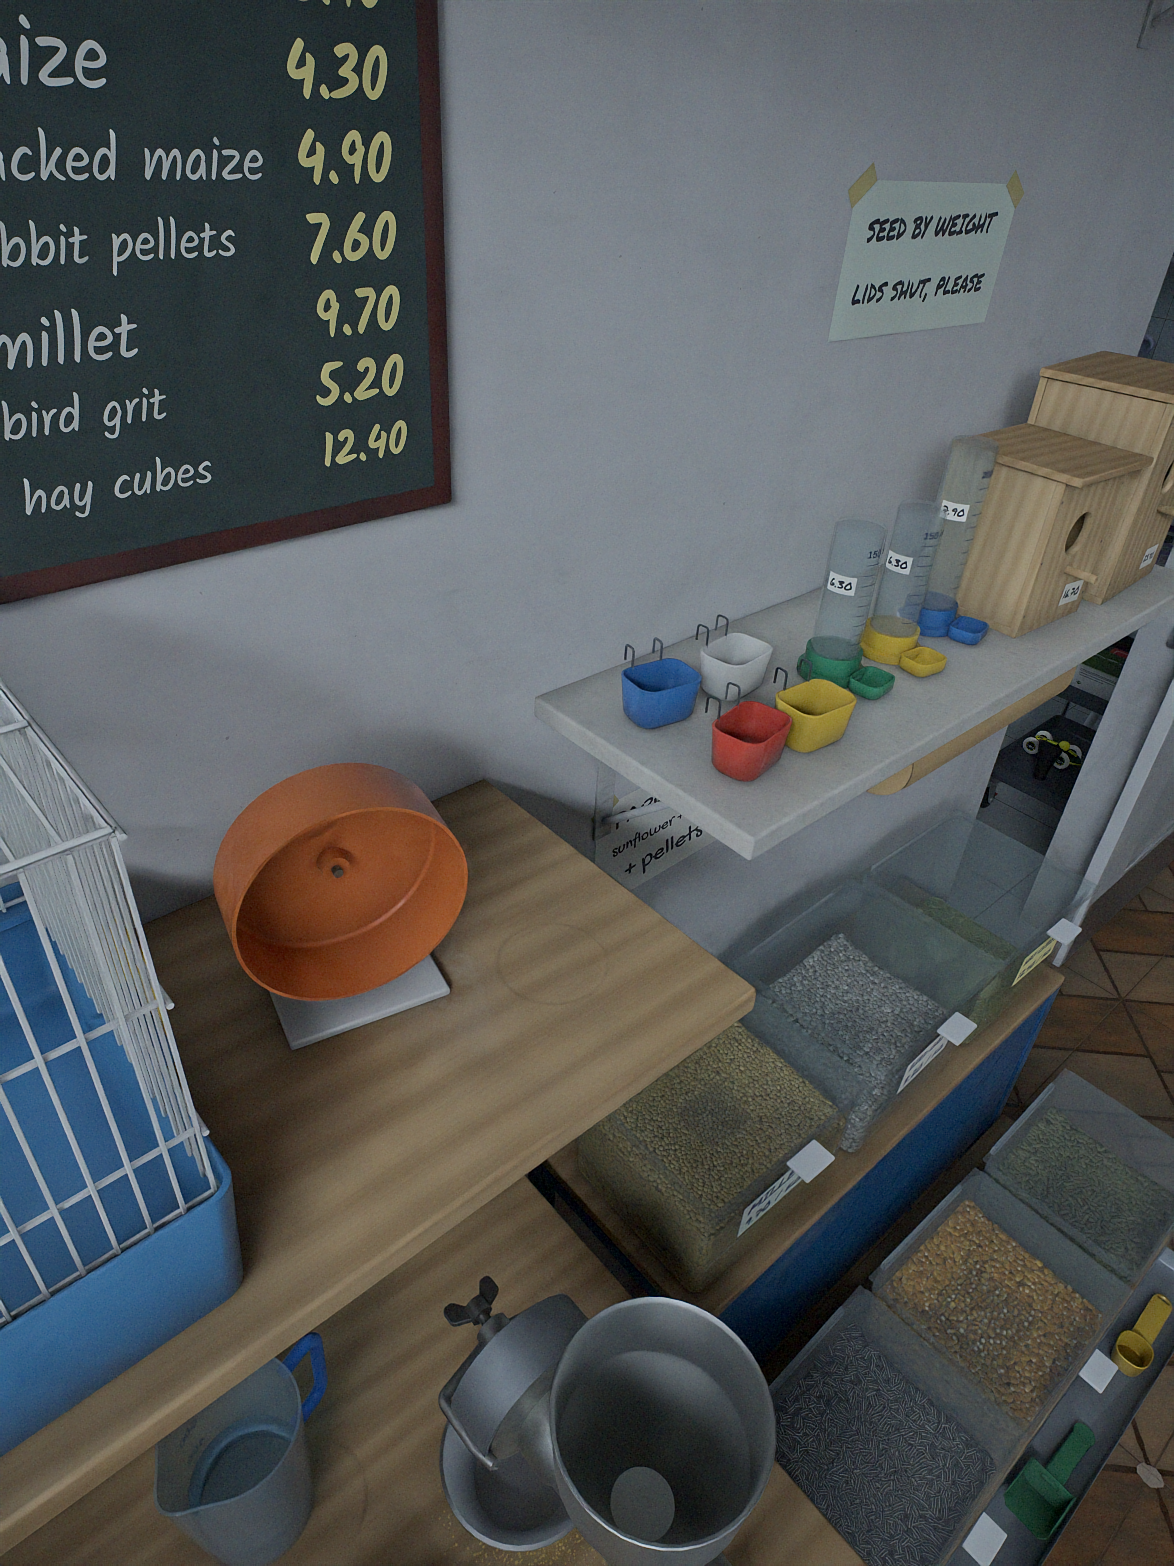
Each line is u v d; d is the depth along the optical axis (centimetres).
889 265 85.0
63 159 42.7
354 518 60.5
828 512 96.6
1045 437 93.7
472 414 64.1
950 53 78.1
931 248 87.8
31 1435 40.1
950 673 87.0
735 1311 104.8
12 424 46.1
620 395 71.8
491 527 69.5
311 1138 52.5
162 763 60.9
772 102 68.6
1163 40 97.2
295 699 65.3
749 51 65.3
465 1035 58.7
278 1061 56.5
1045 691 104.8
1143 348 392.1
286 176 49.0
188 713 60.5
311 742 67.8
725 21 63.0
